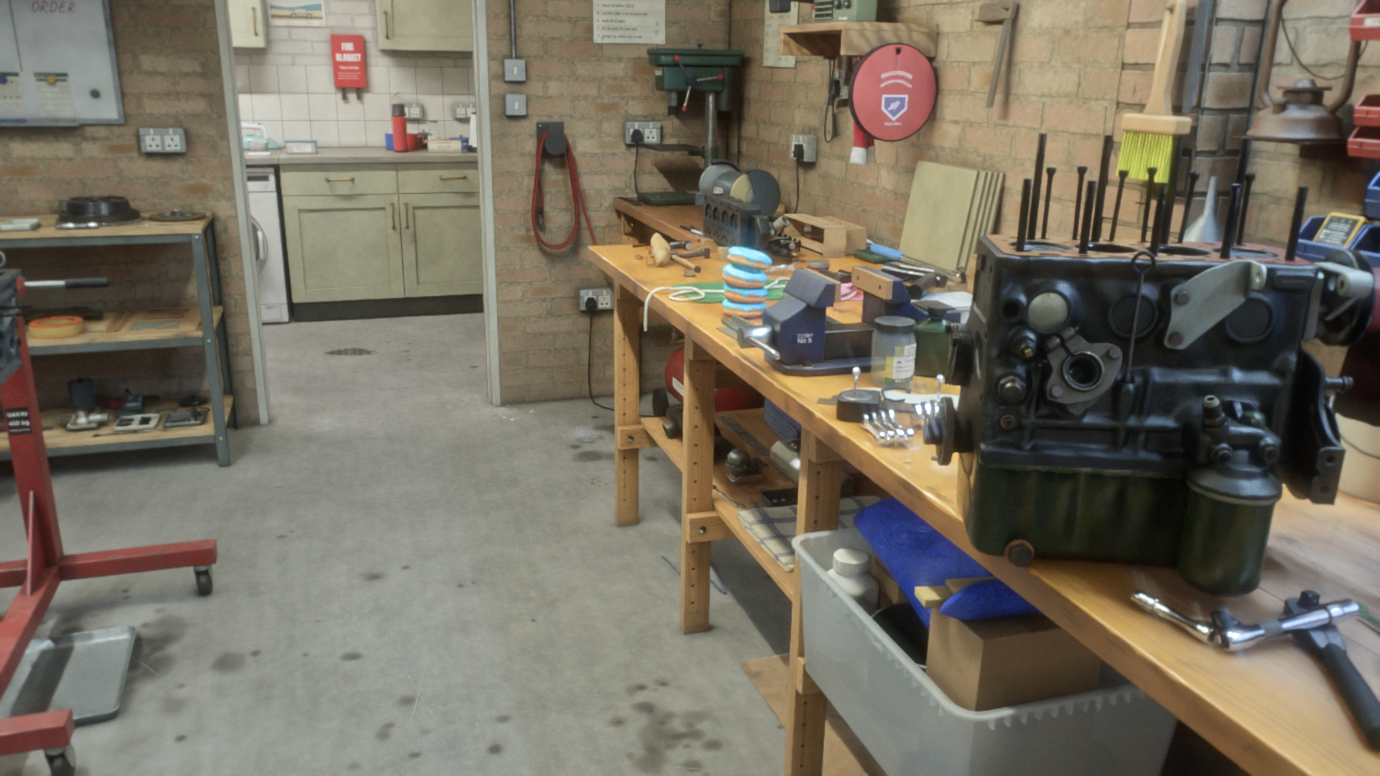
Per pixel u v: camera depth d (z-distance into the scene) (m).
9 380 2.560
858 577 1.826
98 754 2.231
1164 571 1.189
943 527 1.358
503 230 4.316
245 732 2.312
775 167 4.025
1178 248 1.181
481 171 4.265
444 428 4.233
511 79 4.115
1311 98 1.673
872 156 2.997
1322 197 1.794
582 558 3.148
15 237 3.392
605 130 4.326
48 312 3.771
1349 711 0.933
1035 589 1.180
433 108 6.285
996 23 2.627
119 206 3.598
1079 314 1.126
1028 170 2.549
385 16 5.749
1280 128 1.693
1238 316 1.102
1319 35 1.774
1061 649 1.444
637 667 2.586
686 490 2.618
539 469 3.826
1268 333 1.103
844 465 2.881
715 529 2.643
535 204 4.215
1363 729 0.888
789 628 2.777
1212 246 1.185
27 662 2.557
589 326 4.547
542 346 4.507
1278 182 1.873
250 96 5.965
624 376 3.222
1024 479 1.163
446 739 2.300
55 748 2.089
